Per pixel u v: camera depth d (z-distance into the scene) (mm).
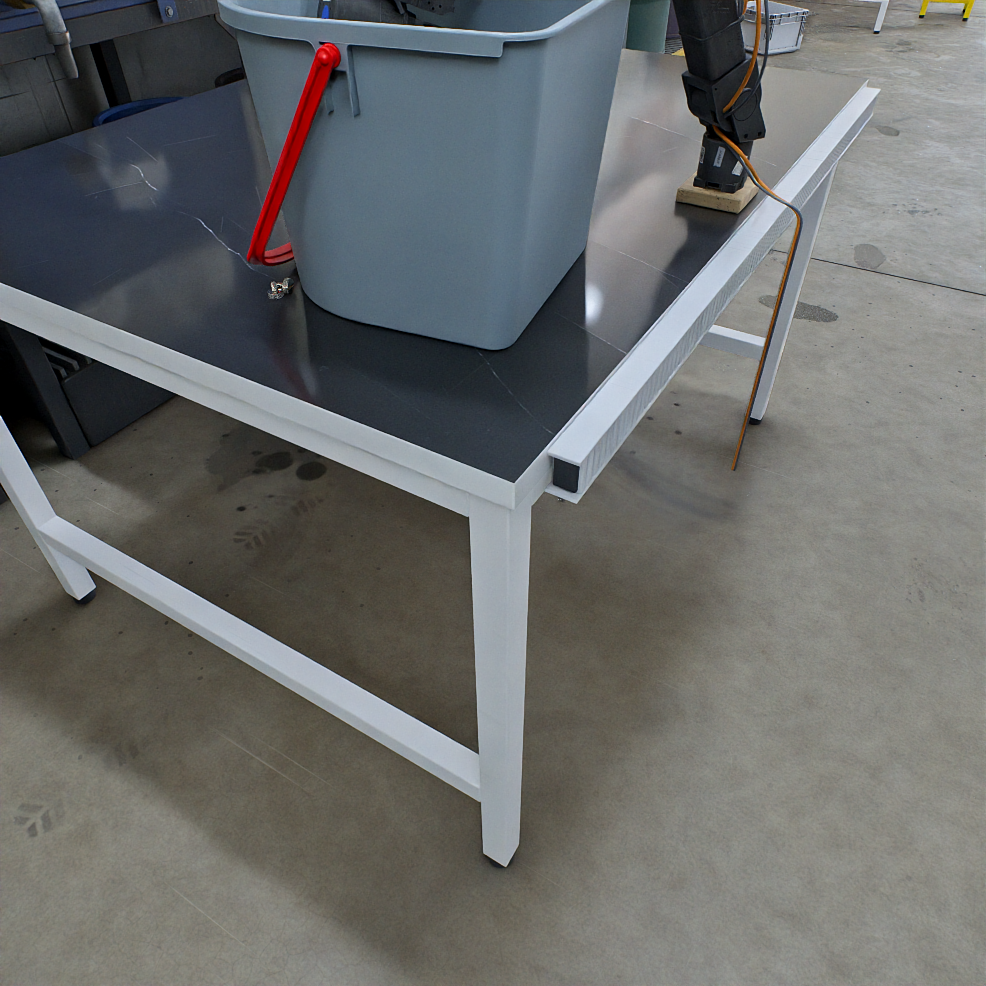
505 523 617
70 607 1481
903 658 1369
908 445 1821
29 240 902
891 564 1538
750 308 2326
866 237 2695
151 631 1435
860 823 1148
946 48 4739
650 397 711
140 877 1103
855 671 1349
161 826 1158
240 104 1311
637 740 1255
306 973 1009
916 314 2286
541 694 1322
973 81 4175
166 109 1295
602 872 1100
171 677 1358
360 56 564
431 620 1446
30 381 1671
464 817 1163
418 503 1690
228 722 1289
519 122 557
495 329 687
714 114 875
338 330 737
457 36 520
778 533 1607
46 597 1500
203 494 1721
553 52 549
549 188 652
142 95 2370
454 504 638
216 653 1395
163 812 1174
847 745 1244
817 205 1512
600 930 1043
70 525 1337
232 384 693
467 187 601
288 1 742
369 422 625
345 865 1112
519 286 666
